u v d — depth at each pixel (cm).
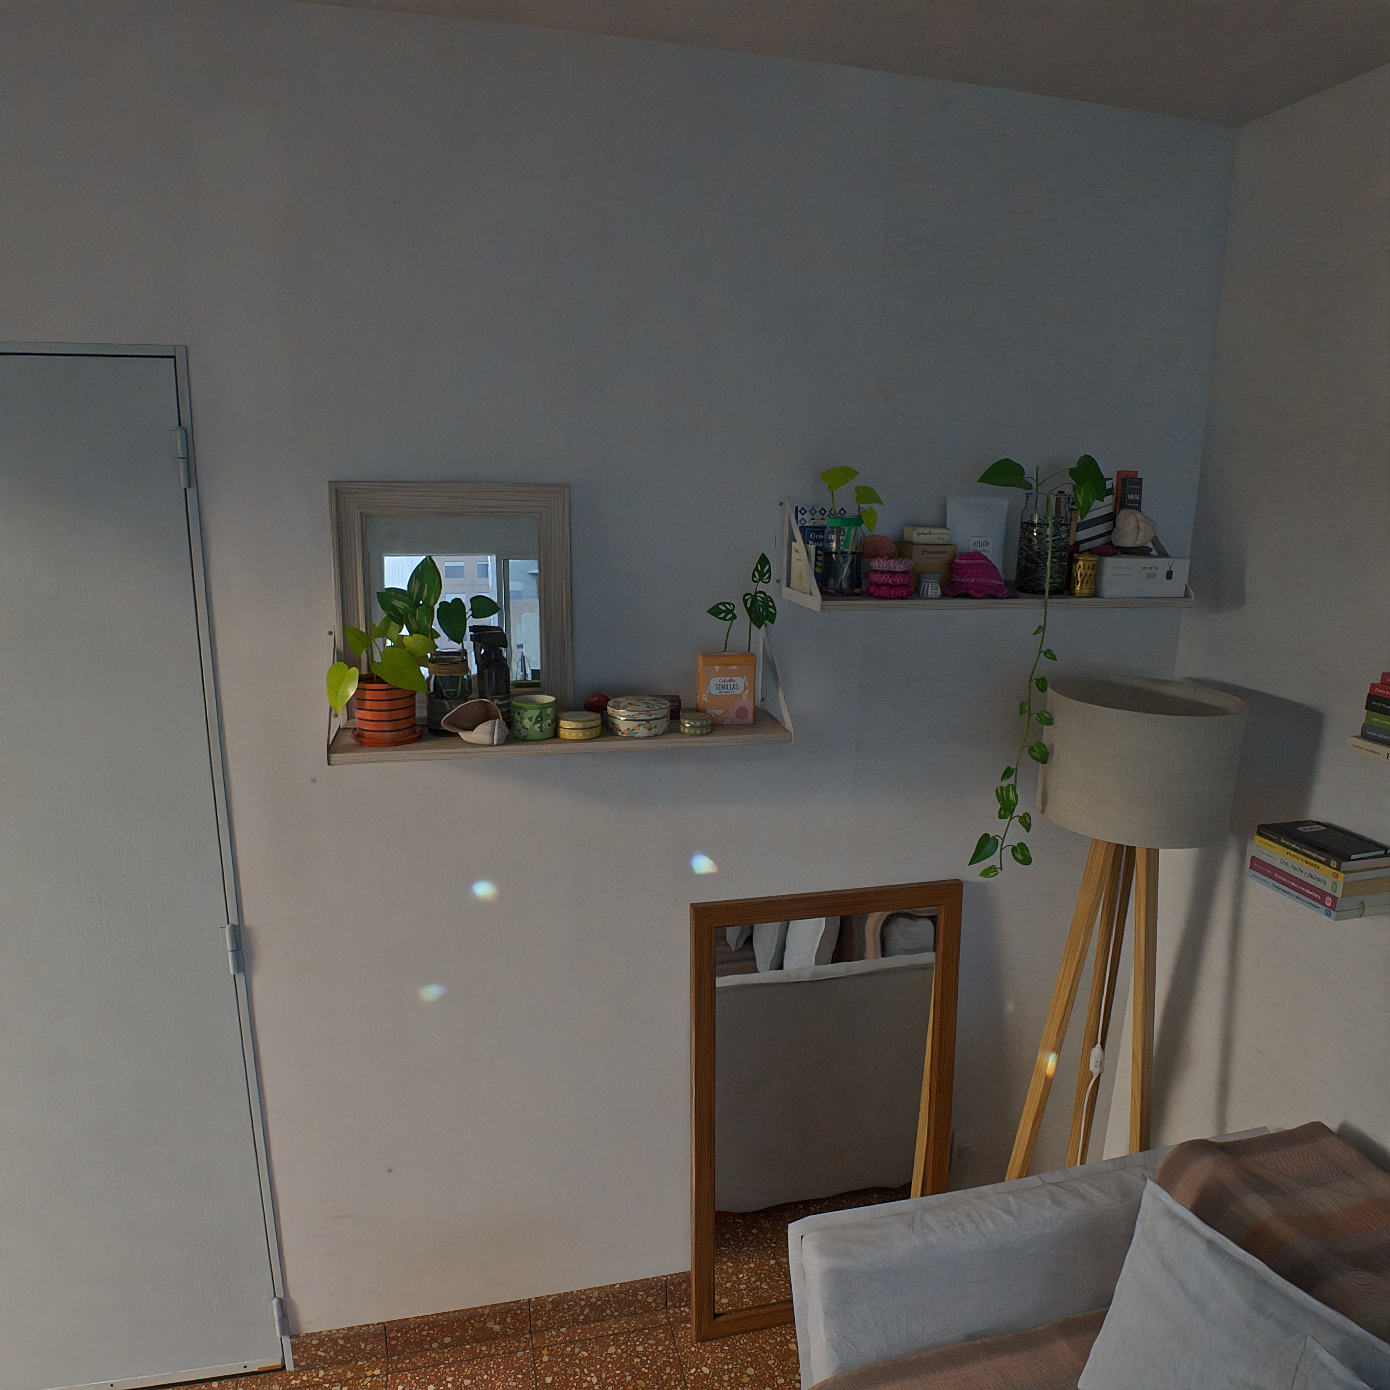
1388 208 150.1
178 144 139.5
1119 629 198.4
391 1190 187.6
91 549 149.1
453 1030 182.9
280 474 153.6
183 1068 171.6
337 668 148.3
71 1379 180.2
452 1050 183.8
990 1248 151.7
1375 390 154.6
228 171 142.0
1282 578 175.3
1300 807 173.1
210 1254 181.2
